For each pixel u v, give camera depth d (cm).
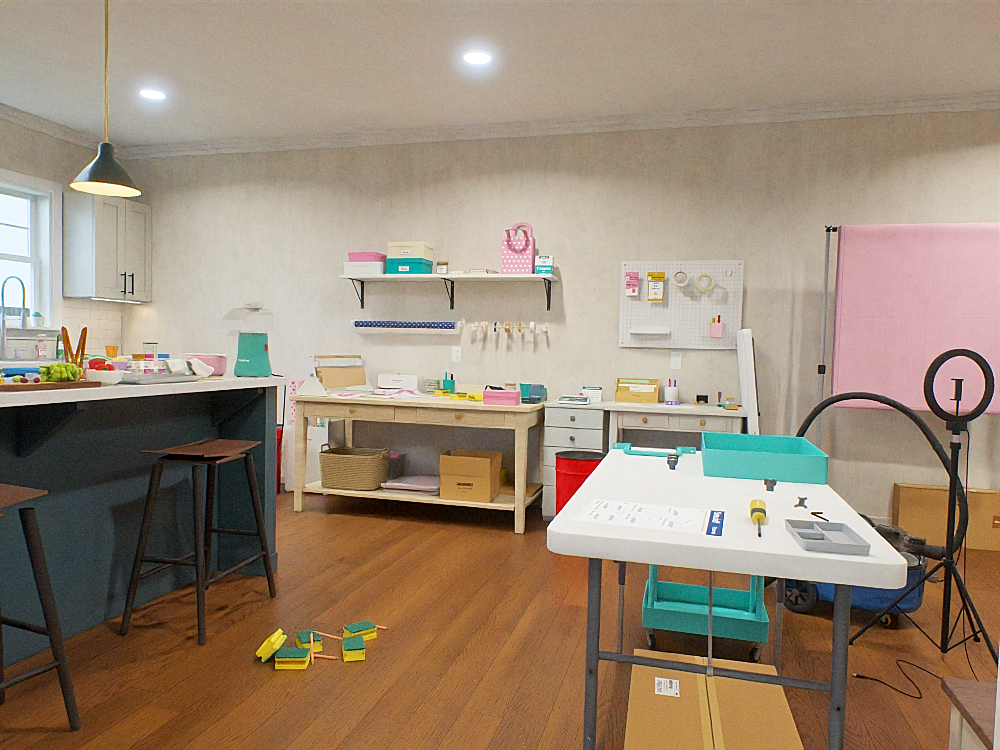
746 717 181.2
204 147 536.4
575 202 465.8
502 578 325.0
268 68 388.9
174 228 551.7
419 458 502.6
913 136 411.0
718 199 441.5
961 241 377.0
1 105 457.9
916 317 384.1
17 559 227.3
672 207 449.2
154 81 413.0
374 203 504.9
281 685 218.0
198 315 548.6
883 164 415.8
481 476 414.9
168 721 195.8
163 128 504.3
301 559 345.7
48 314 505.4
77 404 219.0
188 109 461.4
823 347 399.7
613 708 209.3
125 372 294.7
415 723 198.1
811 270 428.4
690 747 166.7
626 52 356.0
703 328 446.7
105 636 250.5
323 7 316.8
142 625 261.0
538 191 472.3
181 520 300.8
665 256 451.5
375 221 505.2
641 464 206.4
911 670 240.0
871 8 304.8
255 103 446.5
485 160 481.5
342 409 432.7
